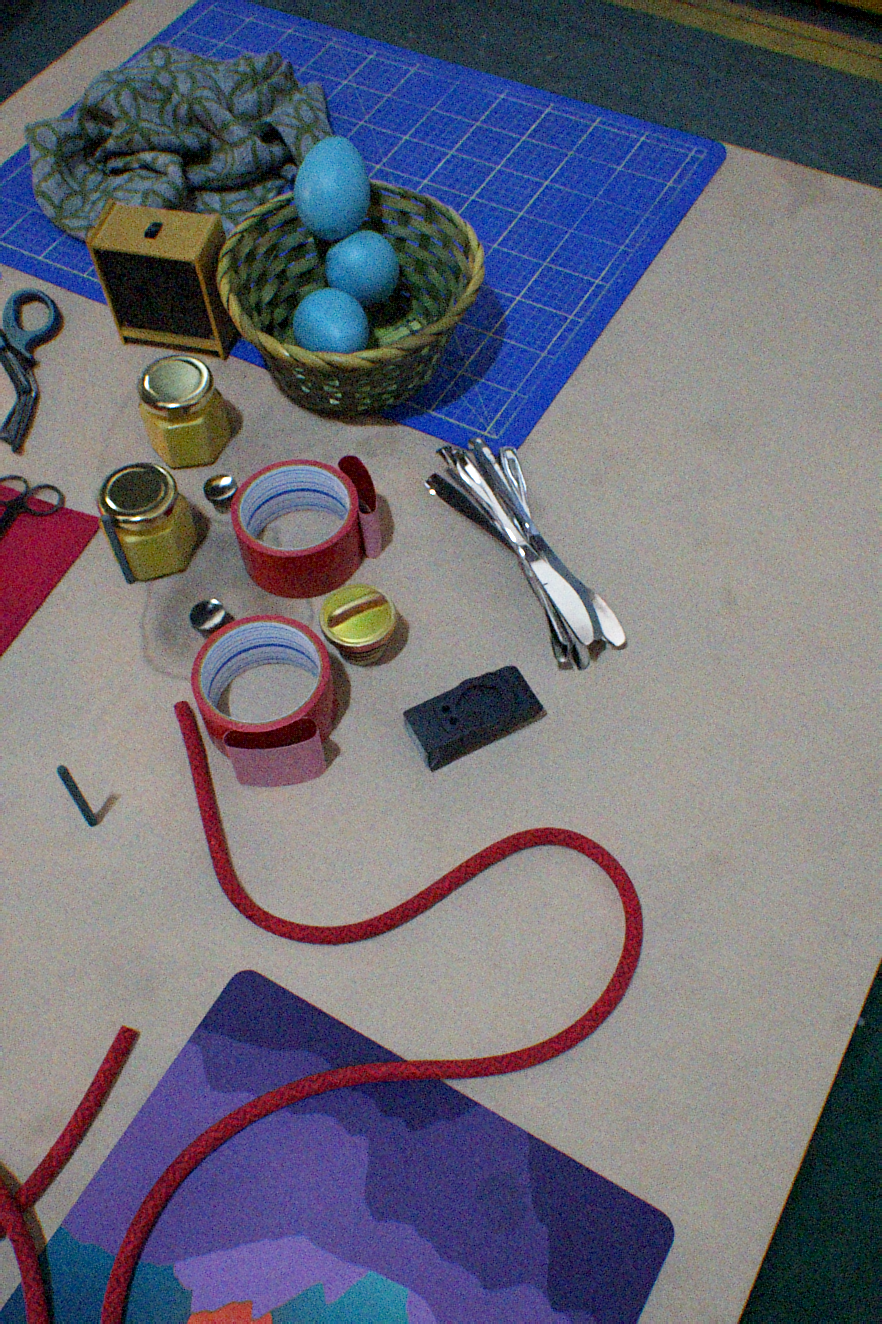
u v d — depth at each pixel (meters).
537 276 1.080
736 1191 0.676
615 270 1.082
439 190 1.148
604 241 1.103
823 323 1.043
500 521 0.902
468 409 0.996
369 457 0.975
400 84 1.242
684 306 1.059
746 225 1.114
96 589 0.912
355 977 0.747
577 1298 0.647
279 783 0.815
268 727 0.786
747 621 0.880
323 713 0.814
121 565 0.895
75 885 0.785
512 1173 0.682
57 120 1.210
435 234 1.009
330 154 0.958
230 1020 0.732
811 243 1.099
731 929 0.757
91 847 0.799
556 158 1.170
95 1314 0.650
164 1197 0.672
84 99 1.132
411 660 0.870
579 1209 0.671
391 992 0.742
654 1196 0.676
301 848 0.795
